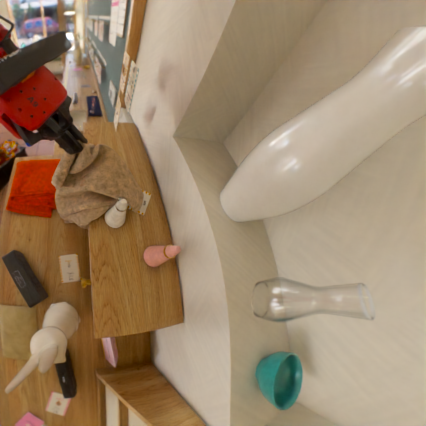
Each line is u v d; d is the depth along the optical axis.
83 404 0.213
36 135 0.186
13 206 0.473
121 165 0.254
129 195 0.248
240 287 0.129
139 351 0.289
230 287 0.131
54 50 0.127
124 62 0.226
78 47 1.286
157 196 0.310
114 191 0.244
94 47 0.953
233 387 0.067
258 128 0.162
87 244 0.436
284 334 0.081
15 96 0.146
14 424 0.163
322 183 0.051
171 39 0.178
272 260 0.138
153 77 0.278
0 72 0.094
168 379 0.184
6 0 1.633
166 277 0.234
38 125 0.173
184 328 0.192
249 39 0.080
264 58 0.091
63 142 0.216
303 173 0.063
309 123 0.051
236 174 0.149
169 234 0.271
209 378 0.101
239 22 0.069
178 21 0.142
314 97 0.062
